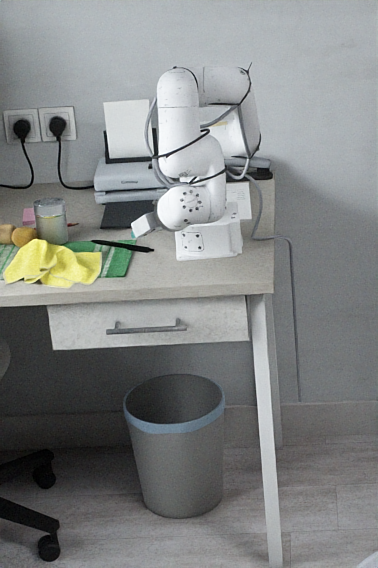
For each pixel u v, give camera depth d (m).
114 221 3.515
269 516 3.506
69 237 3.485
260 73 3.644
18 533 3.782
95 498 3.892
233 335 3.287
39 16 3.607
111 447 4.102
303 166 3.743
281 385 4.016
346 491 3.830
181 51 3.629
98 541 3.725
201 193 3.021
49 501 3.896
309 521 3.729
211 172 3.022
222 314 3.266
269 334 3.874
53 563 3.660
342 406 4.022
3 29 3.625
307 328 3.939
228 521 3.756
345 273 3.865
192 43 3.619
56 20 3.609
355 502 3.784
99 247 3.413
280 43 3.609
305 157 3.732
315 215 3.799
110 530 3.762
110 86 3.675
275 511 3.499
